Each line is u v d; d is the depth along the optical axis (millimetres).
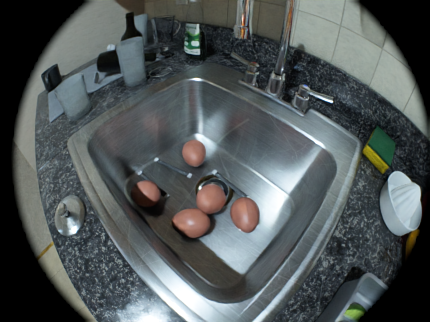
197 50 490
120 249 186
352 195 250
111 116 339
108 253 183
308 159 351
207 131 533
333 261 187
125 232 202
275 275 180
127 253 184
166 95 417
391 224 196
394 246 183
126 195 419
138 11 641
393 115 283
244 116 411
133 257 182
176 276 176
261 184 460
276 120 358
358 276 166
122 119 358
